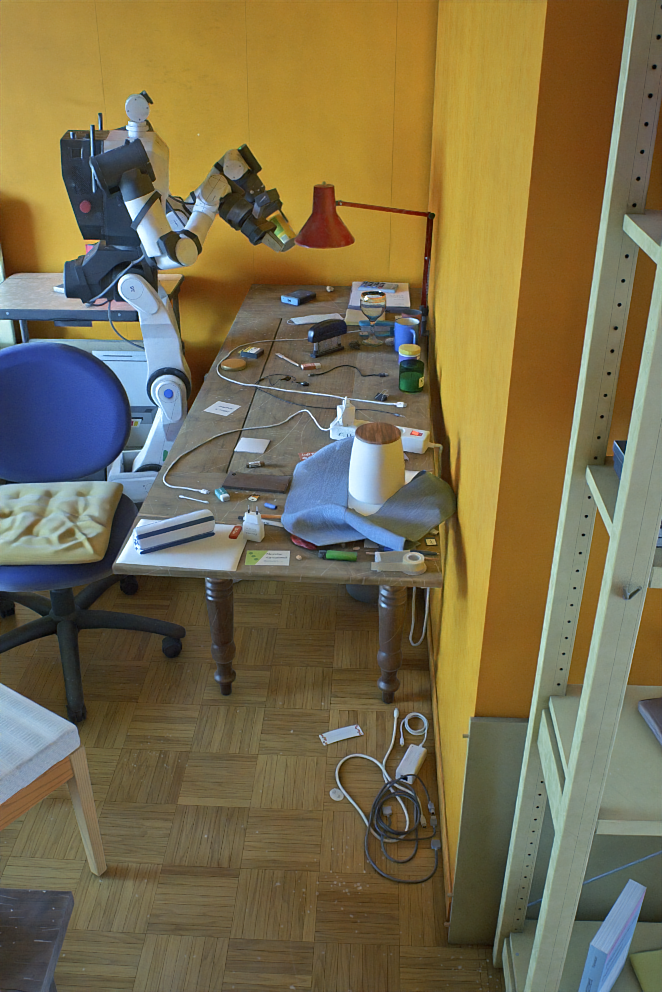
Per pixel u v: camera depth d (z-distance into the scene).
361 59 3.232
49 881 2.065
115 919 1.981
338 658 2.765
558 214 1.246
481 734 1.686
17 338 3.805
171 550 1.929
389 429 2.075
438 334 2.817
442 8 2.935
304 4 3.154
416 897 2.037
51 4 3.184
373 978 1.865
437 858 2.121
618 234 1.152
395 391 2.682
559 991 1.712
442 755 2.303
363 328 3.079
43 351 2.572
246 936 1.949
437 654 2.547
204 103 3.328
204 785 2.323
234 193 2.698
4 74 3.305
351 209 3.491
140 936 1.946
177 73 3.281
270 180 3.452
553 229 1.256
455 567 2.113
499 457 1.458
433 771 2.369
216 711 2.561
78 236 3.587
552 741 1.468
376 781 2.338
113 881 2.068
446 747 2.204
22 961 1.080
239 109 3.333
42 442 2.679
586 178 1.221
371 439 2.032
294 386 2.711
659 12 1.027
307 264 3.602
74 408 2.649
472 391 1.859
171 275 3.584
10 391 2.591
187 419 2.507
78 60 3.272
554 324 1.322
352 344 2.981
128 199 2.481
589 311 1.226
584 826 1.294
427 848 2.155
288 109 3.326
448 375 2.429
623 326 1.209
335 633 2.871
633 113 1.081
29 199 3.524
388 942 1.938
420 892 2.048
